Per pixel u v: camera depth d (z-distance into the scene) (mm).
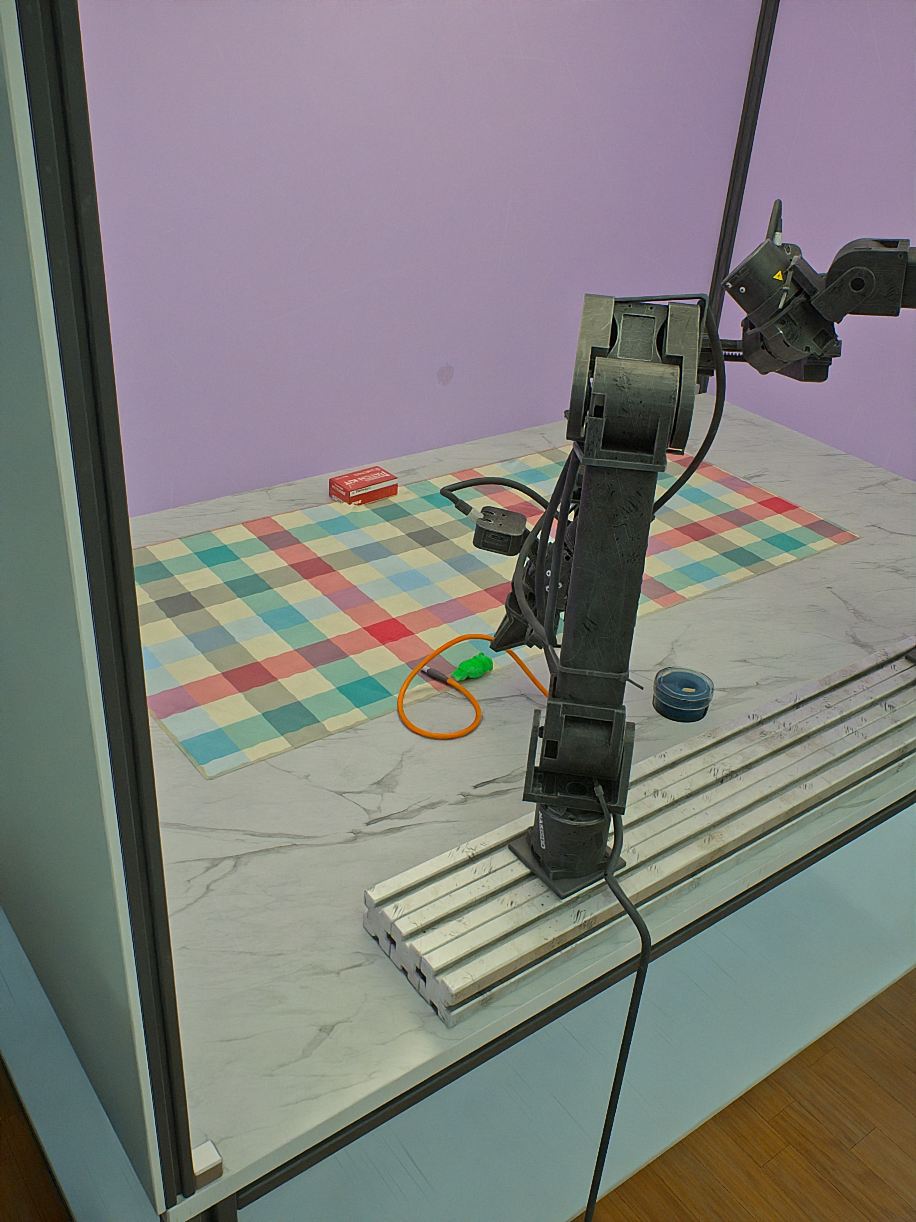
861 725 1109
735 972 1547
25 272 395
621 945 897
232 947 870
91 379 423
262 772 1052
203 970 849
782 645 1307
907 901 1687
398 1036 809
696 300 1947
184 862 945
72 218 393
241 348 1463
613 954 893
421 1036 810
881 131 1644
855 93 1661
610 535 802
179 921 889
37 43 357
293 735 1101
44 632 518
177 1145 671
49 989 799
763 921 1633
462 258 1608
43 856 676
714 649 1290
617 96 1642
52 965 759
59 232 388
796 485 1710
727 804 992
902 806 1154
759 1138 1589
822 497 1678
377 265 1529
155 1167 662
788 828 1013
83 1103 1315
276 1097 761
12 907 840
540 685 1179
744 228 1885
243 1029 806
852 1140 1596
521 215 1636
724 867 970
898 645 1245
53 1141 1272
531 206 1640
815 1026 1477
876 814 1131
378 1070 784
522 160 1593
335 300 1515
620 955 901
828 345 1096
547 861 892
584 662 835
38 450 443
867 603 1406
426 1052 799
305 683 1178
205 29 1255
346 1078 777
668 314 808
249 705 1139
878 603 1408
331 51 1353
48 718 560
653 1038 1445
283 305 1471
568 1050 1421
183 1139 666
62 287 397
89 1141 1275
